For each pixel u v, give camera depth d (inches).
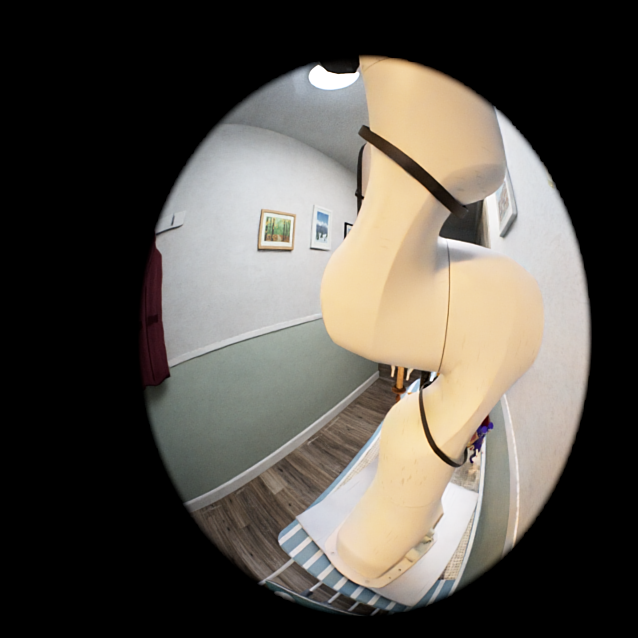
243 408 40.79
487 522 8.85
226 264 32.29
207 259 26.96
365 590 4.73
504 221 19.55
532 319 3.96
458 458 6.32
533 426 8.22
